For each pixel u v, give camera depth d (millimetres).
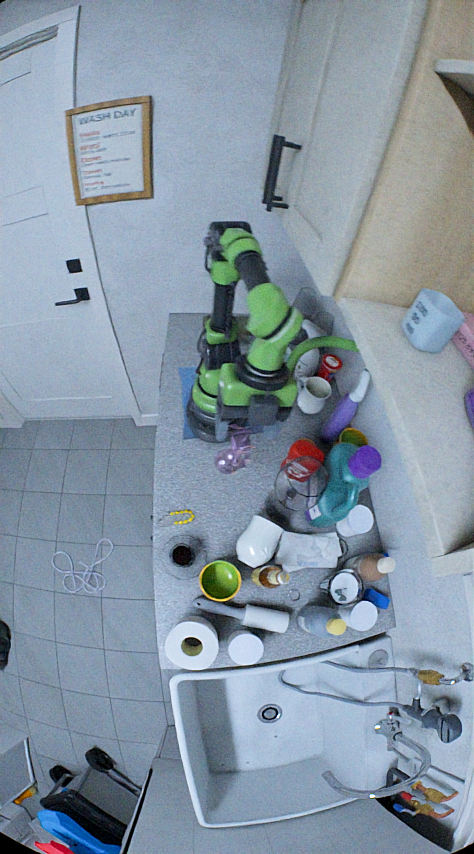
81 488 1510
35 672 854
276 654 518
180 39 245
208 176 644
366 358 297
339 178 273
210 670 539
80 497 1480
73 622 1091
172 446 778
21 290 899
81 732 707
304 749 534
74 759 560
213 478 744
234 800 303
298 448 638
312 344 630
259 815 227
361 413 827
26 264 809
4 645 856
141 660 1056
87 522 1411
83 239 730
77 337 1195
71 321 1097
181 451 774
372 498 759
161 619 535
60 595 1155
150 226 760
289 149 406
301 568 639
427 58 68
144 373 1384
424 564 514
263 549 577
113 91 350
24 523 1319
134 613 1193
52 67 218
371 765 324
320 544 654
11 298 914
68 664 946
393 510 656
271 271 970
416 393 263
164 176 623
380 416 727
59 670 909
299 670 731
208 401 679
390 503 671
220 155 589
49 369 1340
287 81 348
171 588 580
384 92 129
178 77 356
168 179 633
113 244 787
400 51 76
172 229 783
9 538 1246
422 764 189
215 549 645
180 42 254
